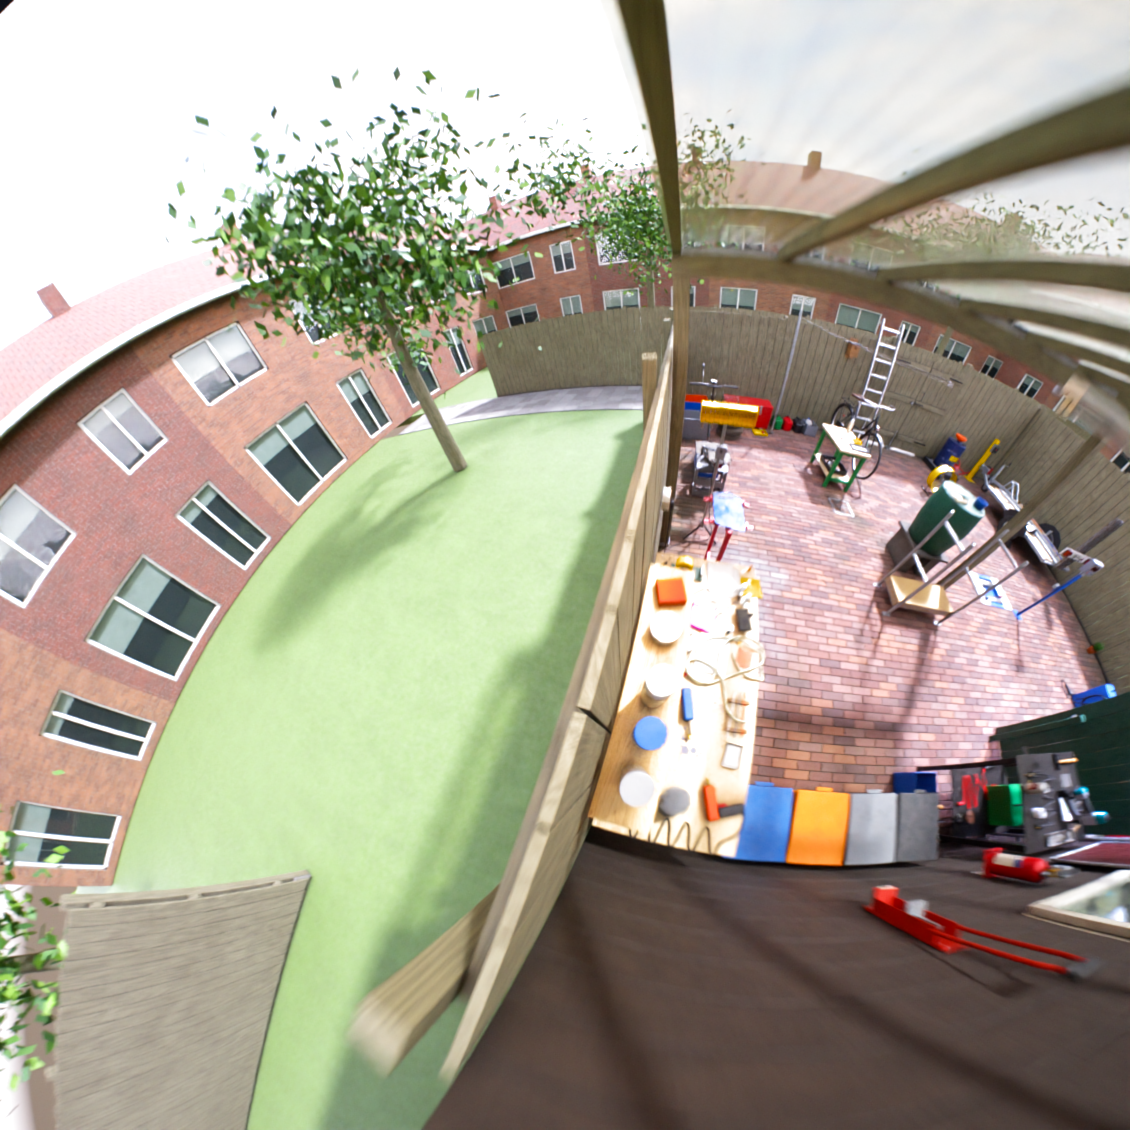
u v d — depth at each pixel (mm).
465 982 161
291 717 2185
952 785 688
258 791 1643
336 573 3523
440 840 1456
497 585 2779
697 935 367
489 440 4996
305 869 1212
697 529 2735
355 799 1652
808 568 2213
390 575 3206
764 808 926
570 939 334
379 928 984
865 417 3011
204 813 1368
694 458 3408
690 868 793
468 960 189
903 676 1417
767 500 2817
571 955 286
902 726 1222
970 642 1281
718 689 1051
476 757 1828
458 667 2308
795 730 1501
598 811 541
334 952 775
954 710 1081
